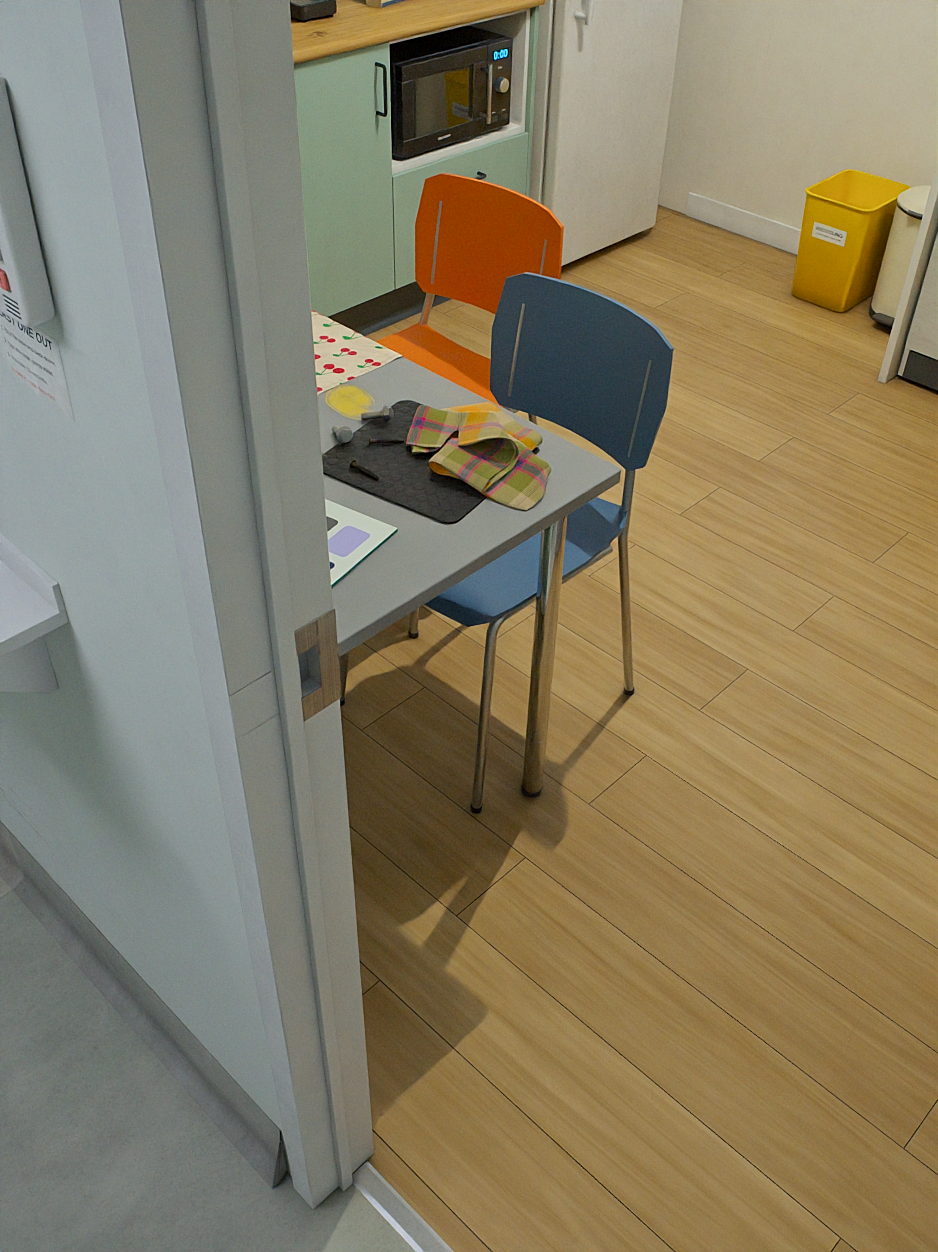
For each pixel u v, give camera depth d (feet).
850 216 11.971
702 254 13.760
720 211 14.281
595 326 6.776
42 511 3.655
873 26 11.982
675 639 8.497
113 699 4.024
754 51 13.037
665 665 8.282
